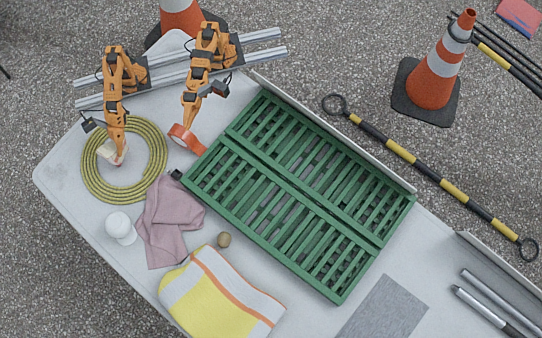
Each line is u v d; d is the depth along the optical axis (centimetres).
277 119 148.2
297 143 145.3
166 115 151.2
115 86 128.1
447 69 202.9
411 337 127.8
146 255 135.3
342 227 134.5
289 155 143.9
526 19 252.4
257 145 143.1
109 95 127.8
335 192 140.0
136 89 146.6
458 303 131.1
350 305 131.2
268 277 133.9
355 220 135.4
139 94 153.9
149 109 152.0
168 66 157.7
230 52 153.4
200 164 141.1
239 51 155.5
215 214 140.2
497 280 133.3
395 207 136.8
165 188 139.9
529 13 253.7
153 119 150.7
